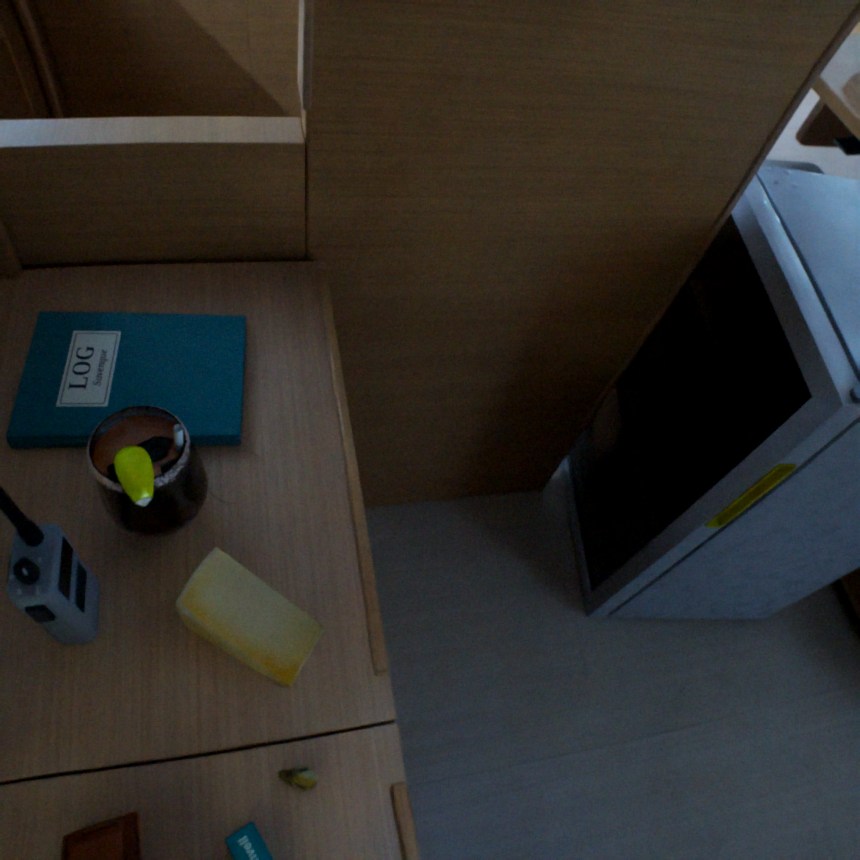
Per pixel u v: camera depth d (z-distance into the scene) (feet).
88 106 4.553
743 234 3.152
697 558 3.802
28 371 2.169
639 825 4.096
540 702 4.438
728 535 3.521
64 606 1.549
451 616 4.668
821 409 2.585
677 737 4.435
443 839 3.910
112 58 4.305
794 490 3.079
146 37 4.236
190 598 1.729
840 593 5.232
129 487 1.603
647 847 4.030
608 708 4.480
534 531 5.138
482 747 4.230
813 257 2.953
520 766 4.200
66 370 2.192
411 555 4.875
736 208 3.215
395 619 4.598
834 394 2.517
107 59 4.303
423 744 4.190
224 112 4.814
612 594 4.369
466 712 4.333
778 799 4.291
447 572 4.844
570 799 4.131
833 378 2.535
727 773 4.343
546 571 4.967
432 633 4.583
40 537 1.512
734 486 3.134
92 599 1.782
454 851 3.882
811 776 4.403
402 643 4.515
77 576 1.667
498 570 4.913
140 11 4.090
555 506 5.290
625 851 4.002
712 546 3.650
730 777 4.331
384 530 4.953
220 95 4.696
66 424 2.084
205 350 2.322
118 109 4.622
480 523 5.105
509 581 4.878
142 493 1.607
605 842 4.017
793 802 4.294
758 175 3.290
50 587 1.473
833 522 3.425
